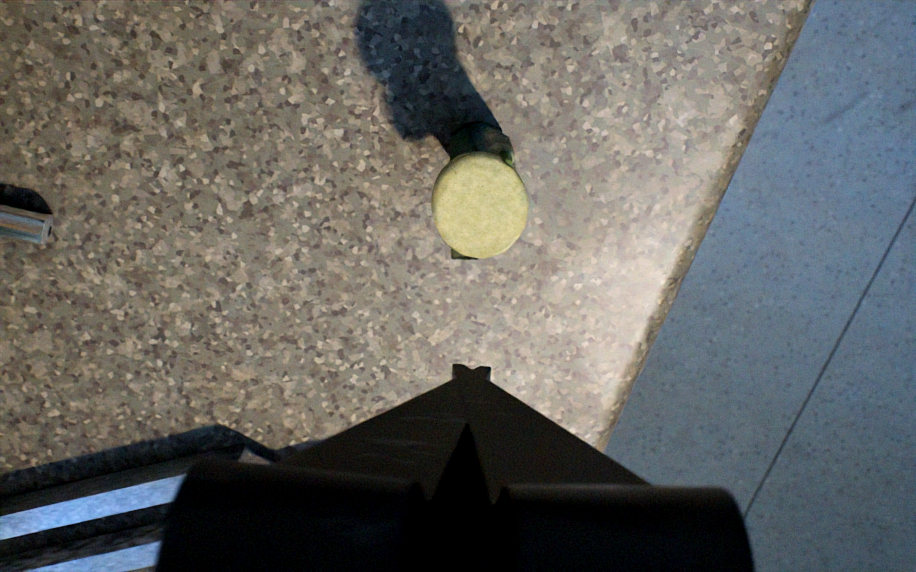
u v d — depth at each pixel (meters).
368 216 0.295
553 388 0.314
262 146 0.288
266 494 0.101
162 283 0.303
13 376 0.315
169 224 0.297
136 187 0.293
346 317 0.306
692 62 0.278
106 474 0.327
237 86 0.283
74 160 0.291
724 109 0.283
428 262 0.300
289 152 0.289
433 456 0.130
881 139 1.230
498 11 0.274
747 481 1.399
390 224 0.296
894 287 1.297
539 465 0.128
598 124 0.285
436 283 0.302
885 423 1.365
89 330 0.309
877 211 1.262
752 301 1.306
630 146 0.287
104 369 0.314
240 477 0.102
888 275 1.291
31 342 0.311
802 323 1.316
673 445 1.381
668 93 0.281
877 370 1.337
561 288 0.302
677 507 0.101
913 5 1.175
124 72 0.282
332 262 0.300
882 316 1.311
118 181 0.293
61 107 0.285
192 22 0.277
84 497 0.318
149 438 0.322
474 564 0.144
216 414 0.319
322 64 0.280
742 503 1.411
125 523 0.333
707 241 1.279
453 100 0.283
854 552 1.436
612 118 0.284
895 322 1.313
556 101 0.283
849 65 1.200
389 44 0.278
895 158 1.238
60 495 0.323
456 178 0.252
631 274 0.300
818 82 1.208
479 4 0.274
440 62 0.279
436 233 0.297
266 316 0.307
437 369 0.312
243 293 0.304
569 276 0.301
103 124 0.287
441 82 0.281
